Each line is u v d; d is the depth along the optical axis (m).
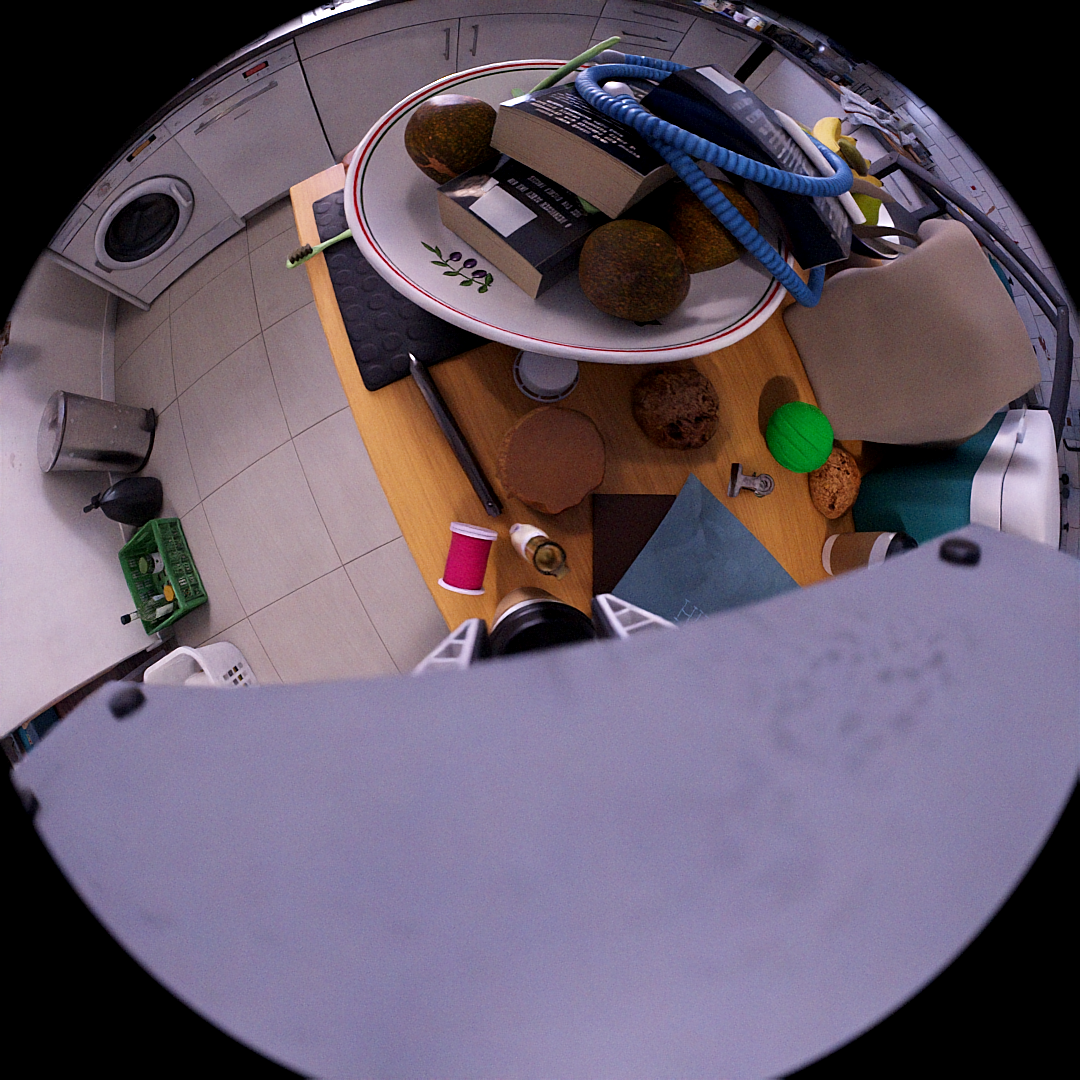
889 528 0.293
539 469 0.253
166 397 0.907
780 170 0.116
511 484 0.251
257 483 1.035
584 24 0.338
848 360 0.263
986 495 0.162
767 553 0.326
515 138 0.147
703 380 0.270
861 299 0.208
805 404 0.266
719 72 0.090
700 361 0.297
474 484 0.268
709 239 0.192
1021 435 0.145
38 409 0.338
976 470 0.185
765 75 0.452
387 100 0.575
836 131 0.149
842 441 0.333
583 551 0.299
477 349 0.268
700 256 0.210
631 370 0.288
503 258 0.219
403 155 0.175
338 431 1.066
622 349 0.203
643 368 0.290
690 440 0.278
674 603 0.309
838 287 0.221
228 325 0.928
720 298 0.232
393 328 0.251
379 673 1.173
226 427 0.986
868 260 0.323
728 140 0.123
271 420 1.019
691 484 0.302
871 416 0.266
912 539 0.238
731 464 0.312
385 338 0.251
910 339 0.186
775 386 0.312
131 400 0.858
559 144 0.142
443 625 1.189
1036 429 0.136
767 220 0.171
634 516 0.295
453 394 0.270
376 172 0.166
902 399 0.227
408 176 0.191
